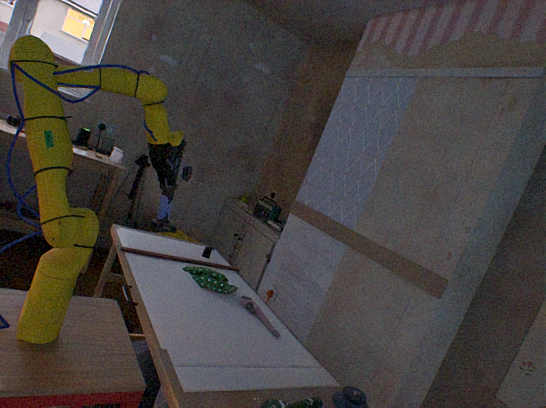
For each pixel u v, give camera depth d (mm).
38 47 838
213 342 1062
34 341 837
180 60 3170
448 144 1874
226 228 3575
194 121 3390
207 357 976
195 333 1071
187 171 3497
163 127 1133
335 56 3375
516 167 1696
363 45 2628
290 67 3718
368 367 1903
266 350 1140
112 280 1764
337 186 2461
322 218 2480
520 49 1696
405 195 2006
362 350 1961
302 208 2681
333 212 2426
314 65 3618
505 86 1710
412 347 1741
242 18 3330
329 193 2507
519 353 1632
